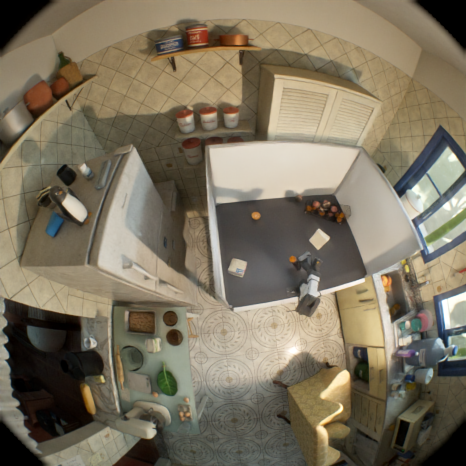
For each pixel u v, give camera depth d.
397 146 1.187
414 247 0.736
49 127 0.583
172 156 1.557
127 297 1.121
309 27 0.538
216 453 1.047
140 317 1.252
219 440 1.171
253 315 1.962
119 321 1.230
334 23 0.450
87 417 1.041
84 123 0.937
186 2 0.370
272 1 0.385
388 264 0.985
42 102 0.356
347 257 1.313
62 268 0.473
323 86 0.723
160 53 0.606
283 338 1.821
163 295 1.049
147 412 0.763
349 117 0.904
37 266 0.447
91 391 0.726
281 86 0.752
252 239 1.404
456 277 0.627
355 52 0.624
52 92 0.413
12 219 0.415
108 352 0.917
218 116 1.246
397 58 0.494
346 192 1.423
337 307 1.949
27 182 0.505
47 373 1.237
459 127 0.358
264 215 1.506
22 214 0.489
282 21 0.529
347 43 0.575
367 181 1.118
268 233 1.427
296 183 1.434
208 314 1.973
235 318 1.950
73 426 0.735
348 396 1.014
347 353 1.608
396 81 0.712
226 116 1.127
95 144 1.146
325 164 1.241
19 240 0.465
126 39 0.508
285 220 1.482
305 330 1.848
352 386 1.303
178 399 0.952
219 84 0.991
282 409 1.383
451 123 0.427
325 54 0.717
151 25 0.474
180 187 1.972
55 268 0.470
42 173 0.619
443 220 1.918
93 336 0.959
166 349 1.150
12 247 0.411
